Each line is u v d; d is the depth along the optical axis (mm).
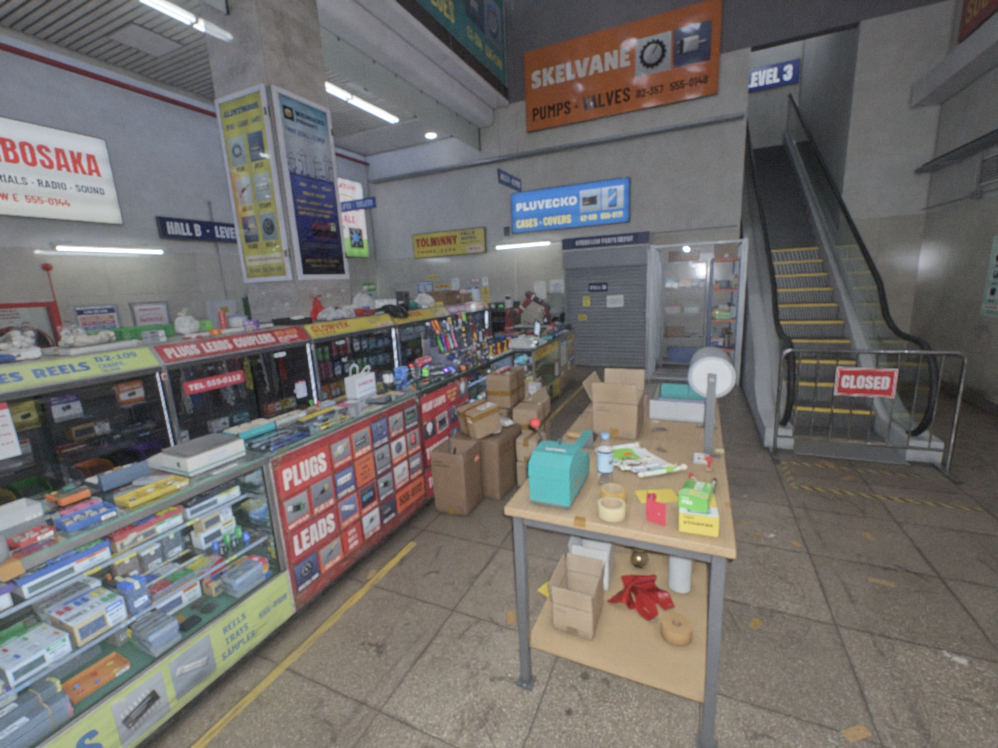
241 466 1970
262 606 2094
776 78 10411
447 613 2302
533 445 3564
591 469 1986
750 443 4345
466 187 9444
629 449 2149
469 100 7956
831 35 7869
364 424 2685
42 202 5292
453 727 1709
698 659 1726
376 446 2794
